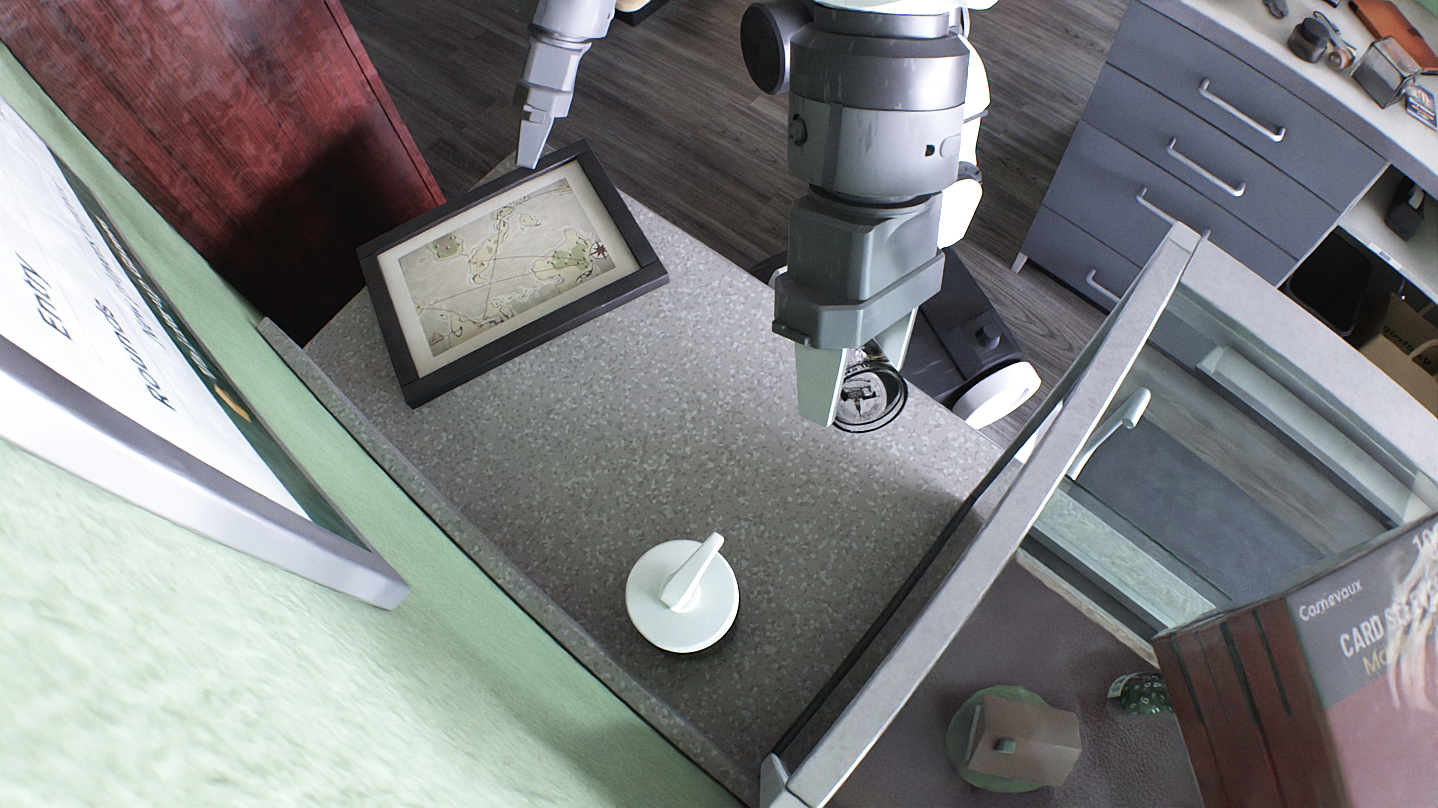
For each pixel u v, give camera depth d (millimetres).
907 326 459
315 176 1026
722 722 652
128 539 123
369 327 844
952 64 322
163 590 120
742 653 676
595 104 2171
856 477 734
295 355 743
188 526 151
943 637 253
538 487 753
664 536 724
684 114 2127
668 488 743
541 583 714
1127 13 1086
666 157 2065
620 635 690
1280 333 288
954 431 745
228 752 95
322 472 389
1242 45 972
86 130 699
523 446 771
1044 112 2058
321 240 1108
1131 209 1401
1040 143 2011
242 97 852
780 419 764
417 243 873
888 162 341
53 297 148
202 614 127
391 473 683
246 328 691
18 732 59
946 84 325
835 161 347
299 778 106
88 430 117
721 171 2031
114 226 327
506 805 174
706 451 756
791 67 353
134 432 135
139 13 671
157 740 82
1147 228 1406
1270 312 293
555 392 793
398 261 865
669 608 583
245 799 88
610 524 733
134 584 112
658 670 675
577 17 655
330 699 146
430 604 329
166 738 84
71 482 118
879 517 717
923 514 714
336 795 111
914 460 737
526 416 784
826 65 327
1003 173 1974
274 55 852
